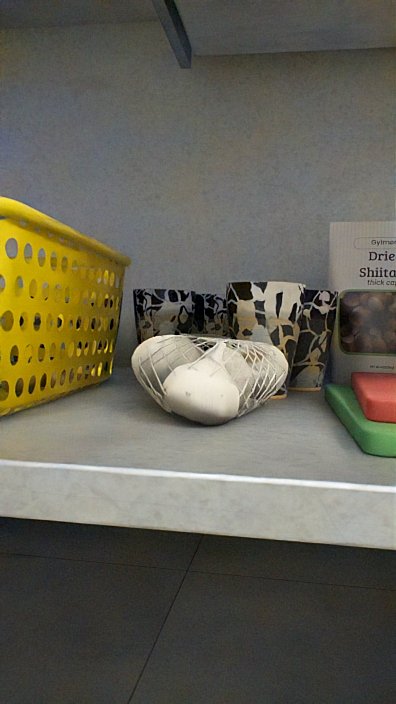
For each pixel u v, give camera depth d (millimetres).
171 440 364
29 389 618
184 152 1002
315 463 312
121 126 1018
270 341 580
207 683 511
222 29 786
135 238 1021
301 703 488
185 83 998
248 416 473
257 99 980
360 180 958
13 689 495
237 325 591
